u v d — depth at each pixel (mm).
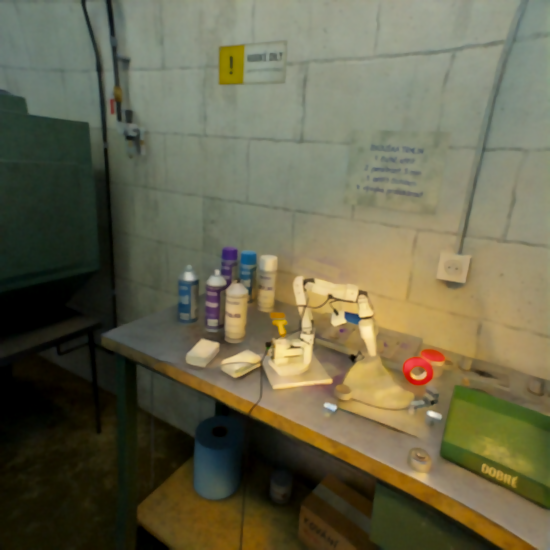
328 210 1414
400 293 1339
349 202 1363
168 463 1901
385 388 1017
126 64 1780
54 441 2013
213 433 1577
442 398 1019
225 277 1536
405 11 1170
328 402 914
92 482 1793
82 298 2351
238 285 1185
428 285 1286
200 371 1059
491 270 1184
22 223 1503
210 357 1105
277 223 1538
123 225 2025
